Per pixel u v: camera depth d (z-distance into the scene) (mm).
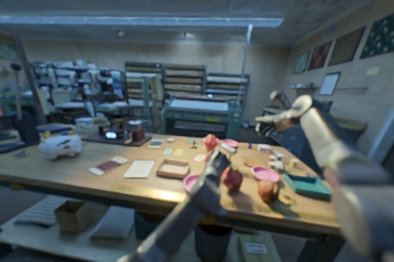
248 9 2574
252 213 448
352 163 231
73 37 4880
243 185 578
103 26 3799
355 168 224
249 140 3739
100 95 3651
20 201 1402
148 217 1015
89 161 681
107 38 4750
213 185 327
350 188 197
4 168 586
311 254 564
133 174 590
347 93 2316
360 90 2114
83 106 4039
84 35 4605
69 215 897
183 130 3766
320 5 2370
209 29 3556
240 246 856
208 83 4886
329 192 541
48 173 572
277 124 490
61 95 4103
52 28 4183
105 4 2758
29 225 975
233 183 486
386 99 1785
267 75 4566
